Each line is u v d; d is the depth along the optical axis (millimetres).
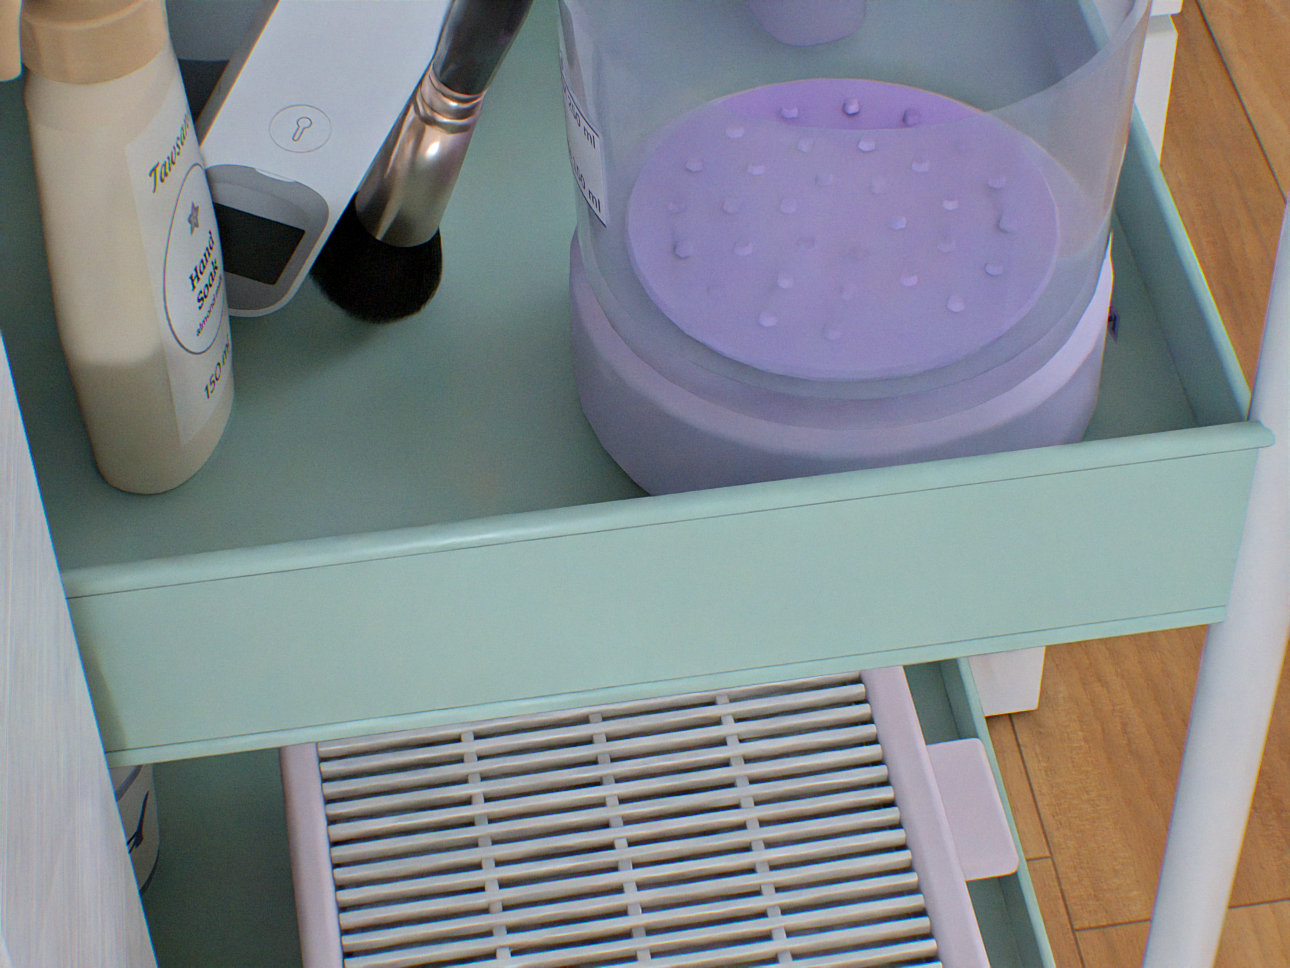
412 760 926
